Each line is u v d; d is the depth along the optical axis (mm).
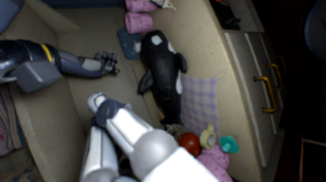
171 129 424
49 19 329
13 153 287
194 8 195
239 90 175
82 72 181
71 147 265
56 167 184
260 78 218
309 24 305
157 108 568
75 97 414
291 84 530
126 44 462
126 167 87
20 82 63
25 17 228
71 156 248
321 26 282
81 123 400
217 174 180
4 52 82
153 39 284
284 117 601
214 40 185
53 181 164
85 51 461
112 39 531
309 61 440
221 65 190
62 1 379
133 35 464
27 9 243
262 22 564
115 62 274
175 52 304
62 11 433
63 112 295
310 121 489
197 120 312
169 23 280
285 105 582
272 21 521
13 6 74
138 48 403
